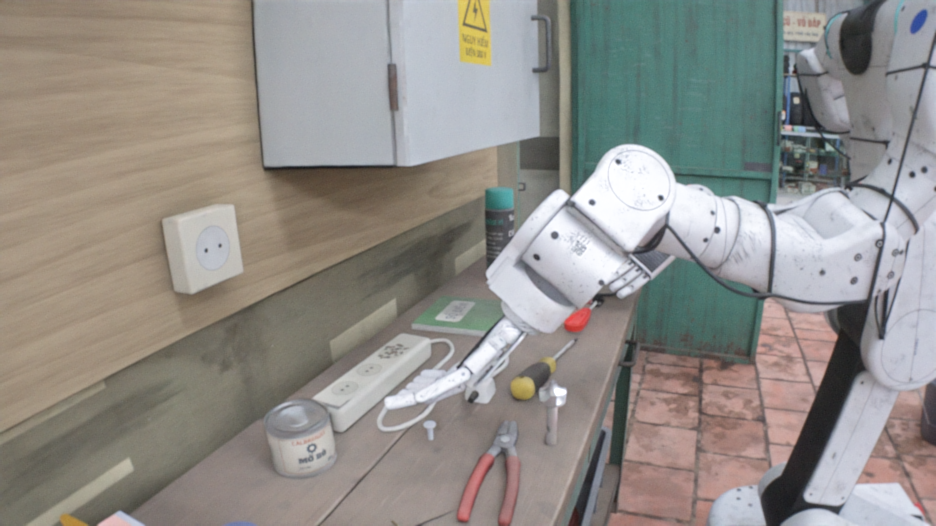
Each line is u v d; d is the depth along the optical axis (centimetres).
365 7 55.6
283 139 64.9
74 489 45.4
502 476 57.2
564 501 53.7
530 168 298.4
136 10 46.3
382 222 96.5
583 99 245.7
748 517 105.6
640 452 191.3
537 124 104.6
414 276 113.5
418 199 108.4
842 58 69.0
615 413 156.5
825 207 55.3
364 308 96.6
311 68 60.5
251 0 61.1
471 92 73.4
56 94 40.0
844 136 86.6
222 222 57.9
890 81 48.9
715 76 220.6
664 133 237.6
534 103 101.6
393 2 54.3
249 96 63.6
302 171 75.0
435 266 122.4
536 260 51.8
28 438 40.9
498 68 82.3
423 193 110.1
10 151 36.7
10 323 38.0
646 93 235.7
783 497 88.2
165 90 51.7
